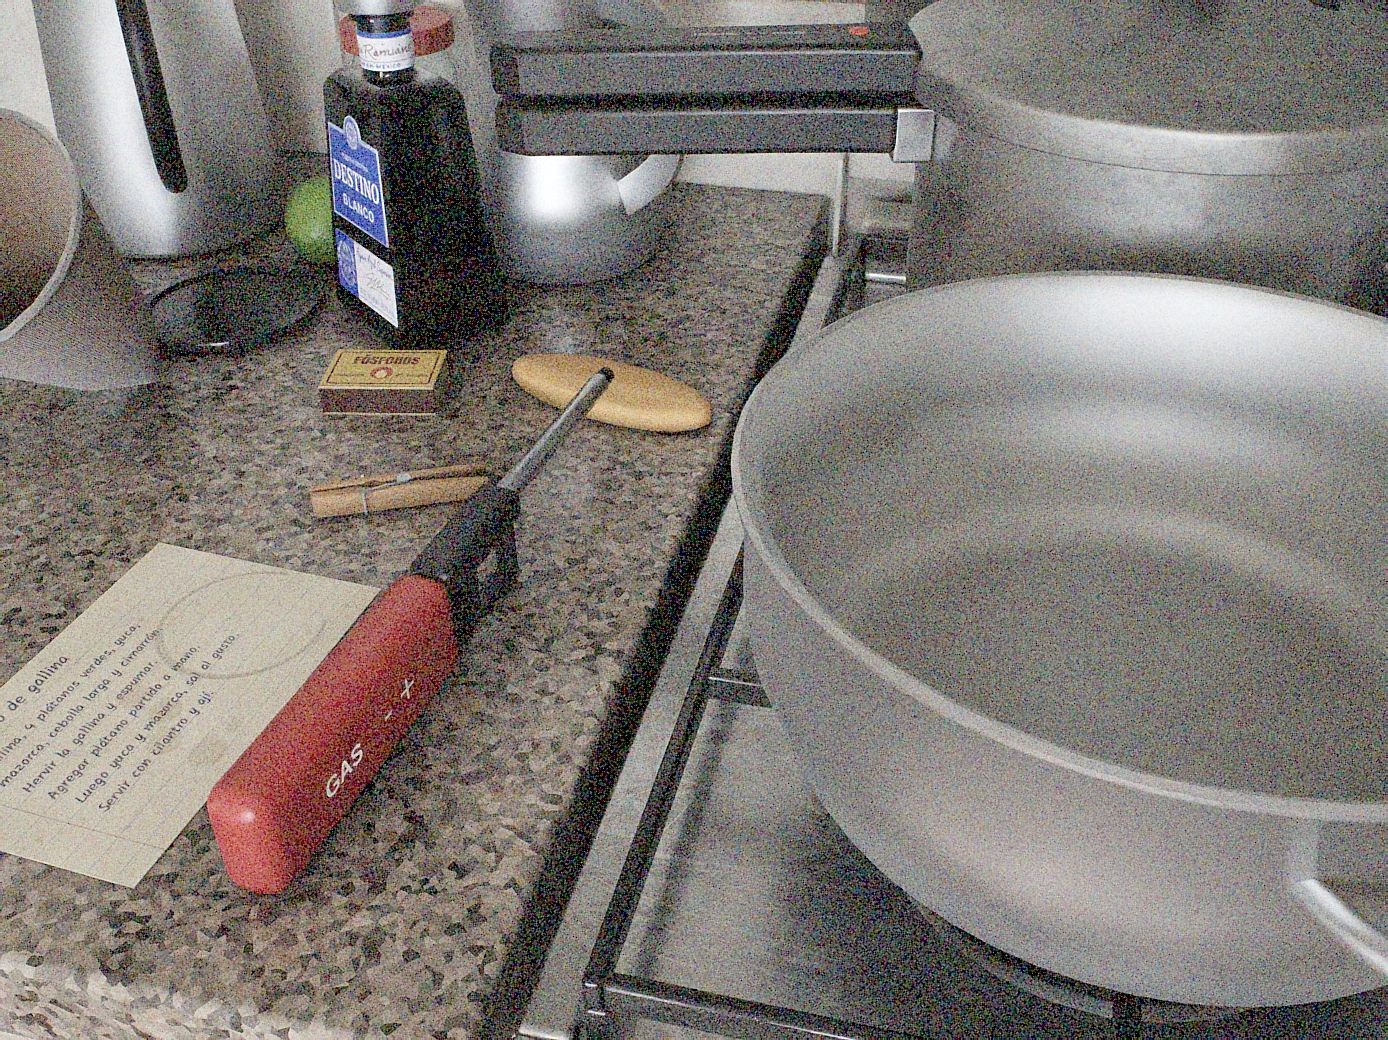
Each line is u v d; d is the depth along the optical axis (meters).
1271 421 0.459
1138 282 0.453
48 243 0.582
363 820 0.415
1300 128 0.459
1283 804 0.258
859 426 0.449
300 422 0.611
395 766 0.433
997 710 0.419
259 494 0.563
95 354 0.554
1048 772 0.278
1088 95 0.482
